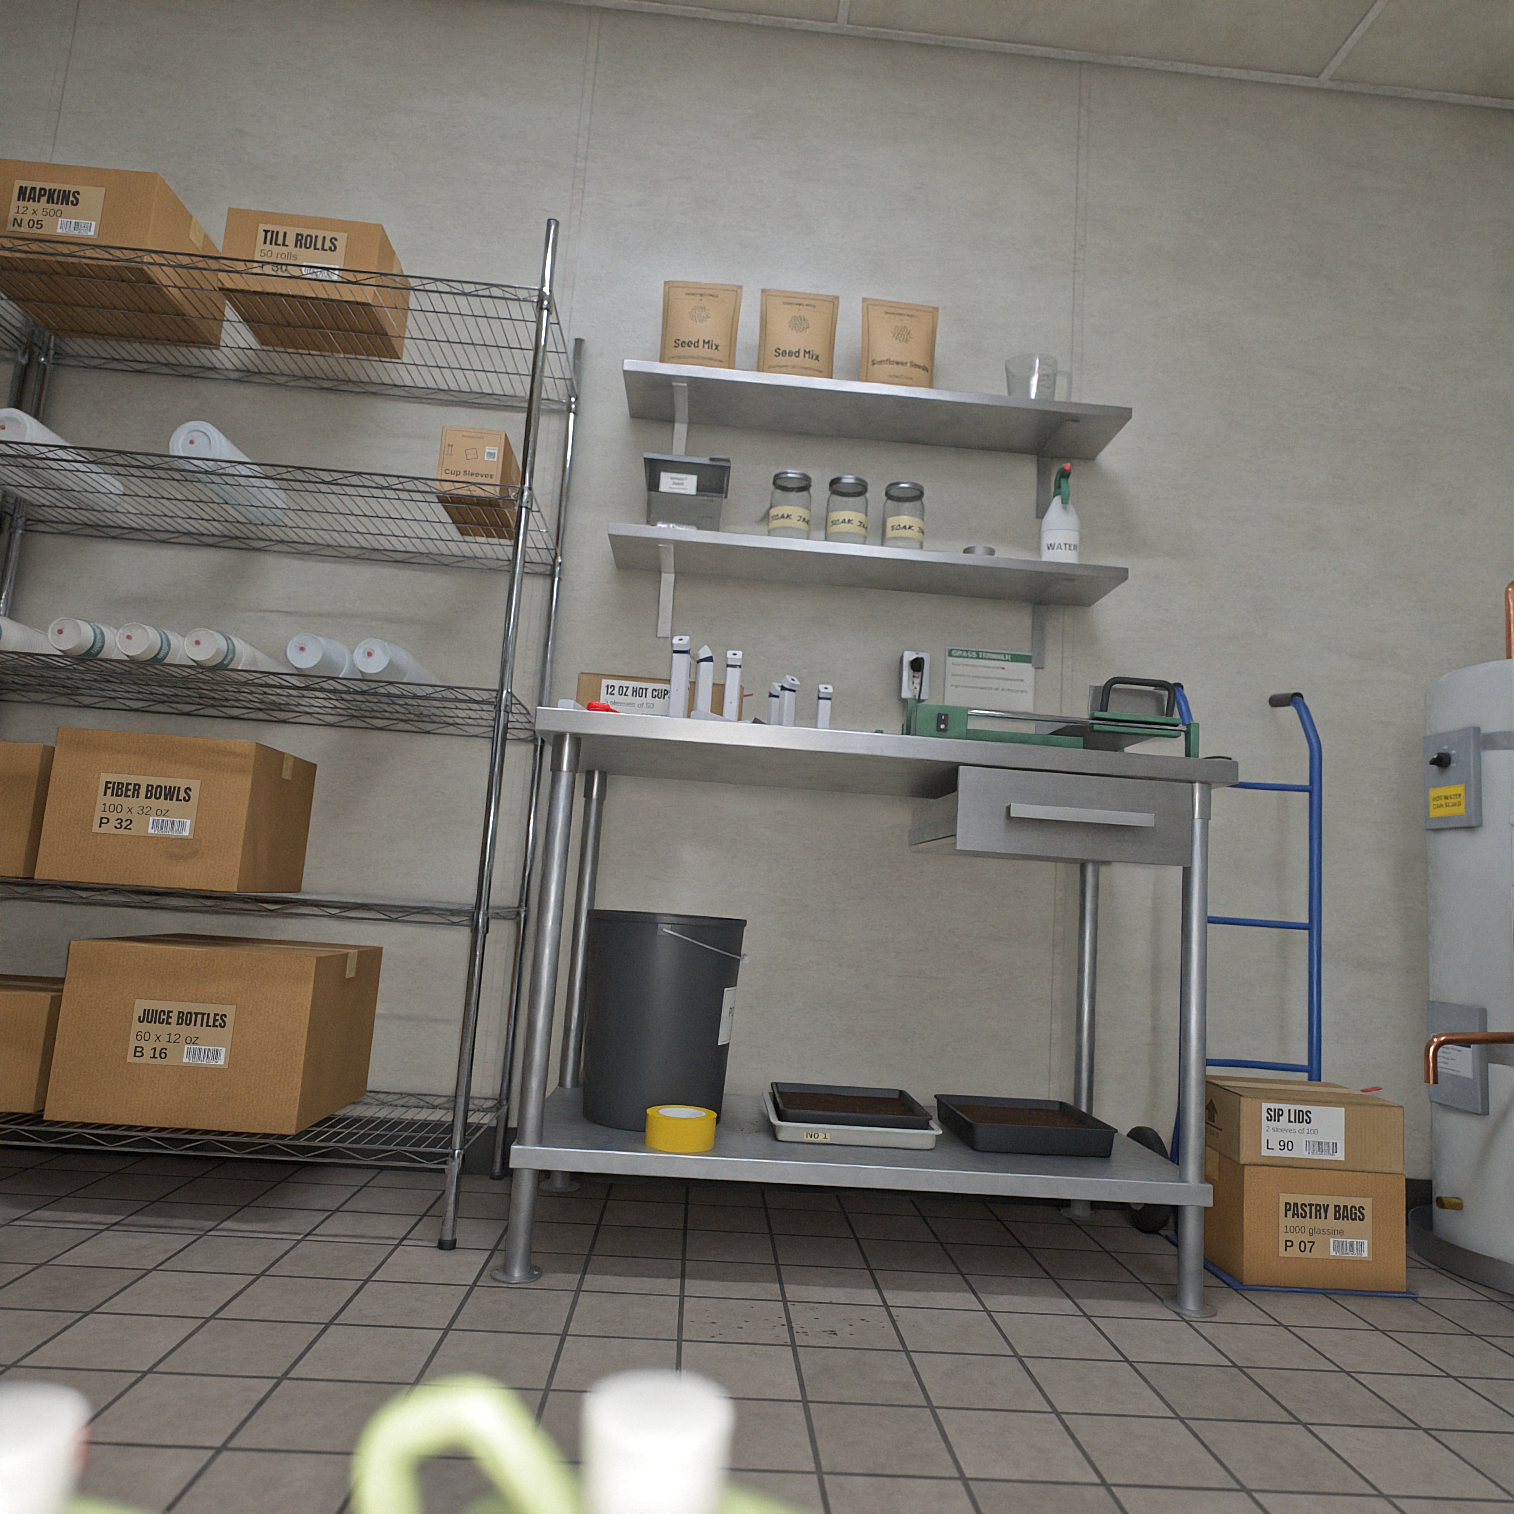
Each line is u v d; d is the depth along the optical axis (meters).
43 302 2.097
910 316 2.330
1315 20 2.422
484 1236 1.782
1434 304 2.546
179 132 2.406
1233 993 2.296
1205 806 1.761
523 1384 1.266
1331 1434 1.282
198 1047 1.757
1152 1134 2.082
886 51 2.544
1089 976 2.207
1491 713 2.030
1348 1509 1.116
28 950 2.155
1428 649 2.429
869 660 2.343
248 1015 1.768
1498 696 2.022
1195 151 2.560
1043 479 2.420
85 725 2.220
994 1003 2.261
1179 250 2.523
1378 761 2.386
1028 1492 1.106
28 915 2.163
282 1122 1.749
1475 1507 1.137
